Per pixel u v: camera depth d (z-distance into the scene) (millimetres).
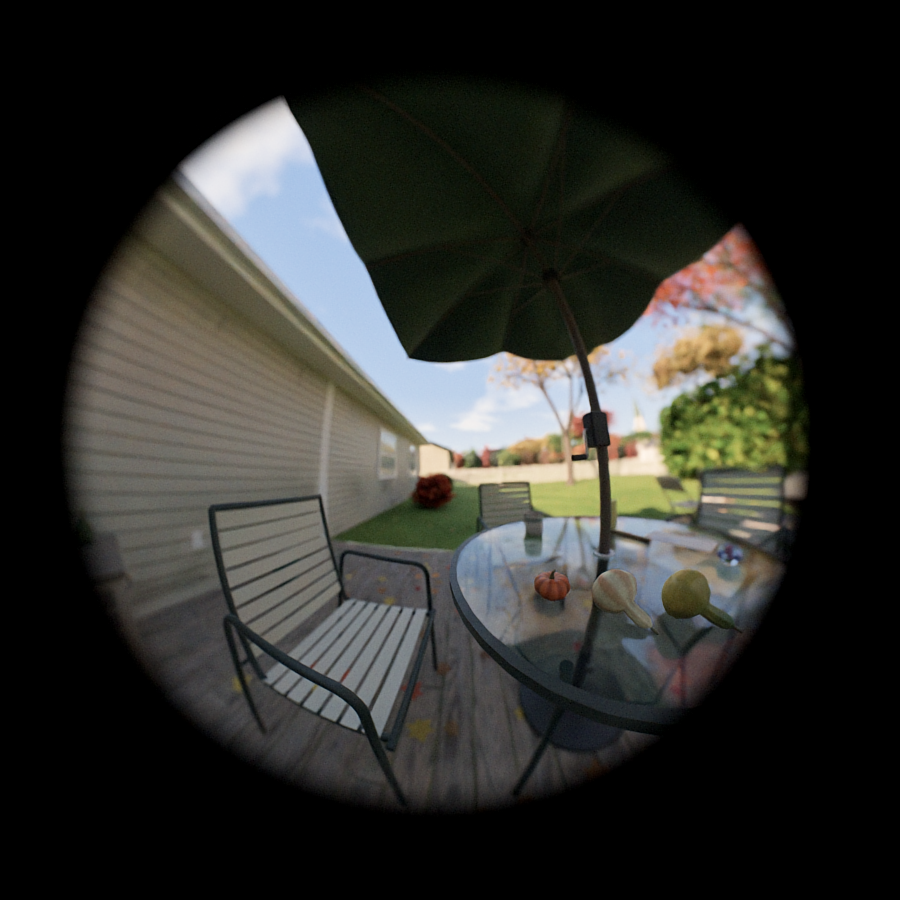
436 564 1752
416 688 464
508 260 831
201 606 537
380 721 179
